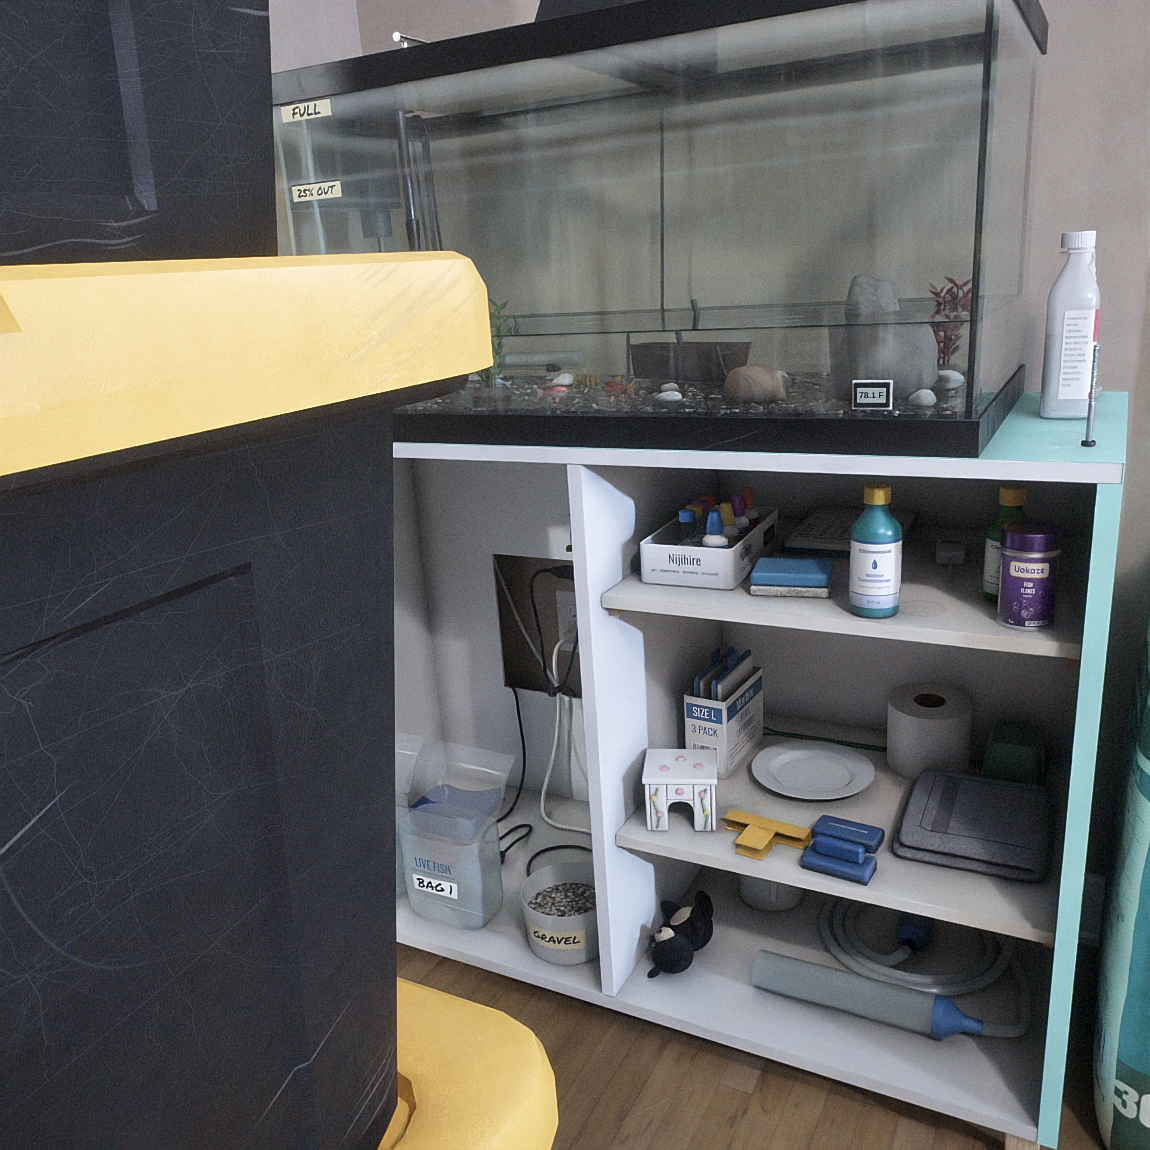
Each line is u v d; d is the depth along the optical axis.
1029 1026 1.265
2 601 0.232
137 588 0.265
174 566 0.274
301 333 0.271
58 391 0.210
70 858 0.264
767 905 1.533
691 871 1.593
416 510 1.850
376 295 0.297
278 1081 0.357
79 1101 0.280
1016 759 1.358
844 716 1.573
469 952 1.472
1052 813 1.244
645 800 1.306
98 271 0.222
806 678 1.584
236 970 0.328
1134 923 1.080
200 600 0.290
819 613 1.106
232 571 0.296
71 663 0.255
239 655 0.307
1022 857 1.154
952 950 1.409
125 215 0.276
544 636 1.884
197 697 0.295
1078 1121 1.237
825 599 1.149
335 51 1.649
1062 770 1.398
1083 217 1.289
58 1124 0.274
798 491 1.501
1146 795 1.056
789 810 1.344
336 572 0.335
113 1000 0.285
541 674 1.913
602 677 1.243
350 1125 0.396
